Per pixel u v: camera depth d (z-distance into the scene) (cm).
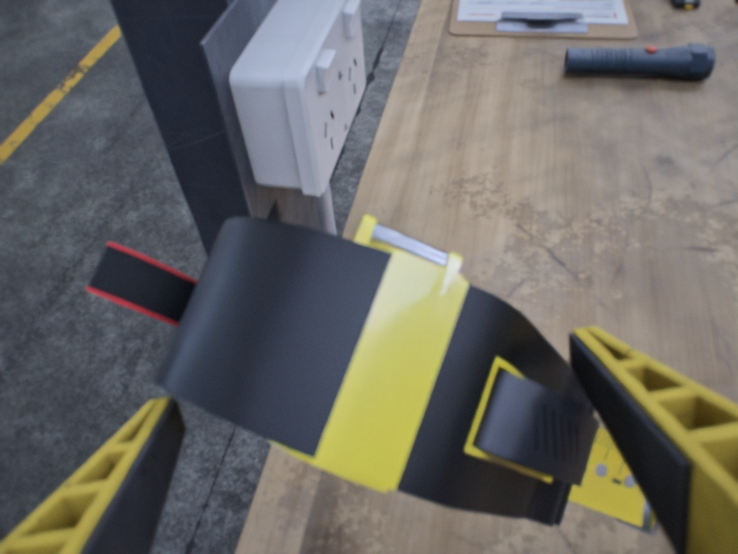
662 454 7.5
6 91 252.8
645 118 62.8
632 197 55.4
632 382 8.7
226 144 35.5
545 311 47.8
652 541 36.1
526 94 67.1
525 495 11.2
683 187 55.7
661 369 8.9
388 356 8.4
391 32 260.0
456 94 68.1
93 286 11.5
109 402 150.3
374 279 8.7
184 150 36.6
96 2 303.2
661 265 49.9
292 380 8.5
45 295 175.3
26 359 160.8
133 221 193.3
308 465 40.9
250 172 33.2
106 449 9.6
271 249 9.4
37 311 171.5
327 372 8.4
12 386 155.4
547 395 9.2
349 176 199.7
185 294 12.3
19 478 138.6
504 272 50.7
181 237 186.8
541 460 9.2
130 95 242.7
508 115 64.8
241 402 8.6
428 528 37.7
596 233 52.8
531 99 66.4
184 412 146.9
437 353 8.5
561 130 62.5
